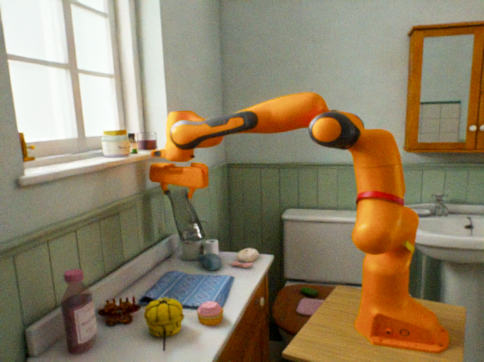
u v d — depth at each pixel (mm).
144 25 1448
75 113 1178
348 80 1953
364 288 1060
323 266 1970
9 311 812
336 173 2046
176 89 1573
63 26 1127
